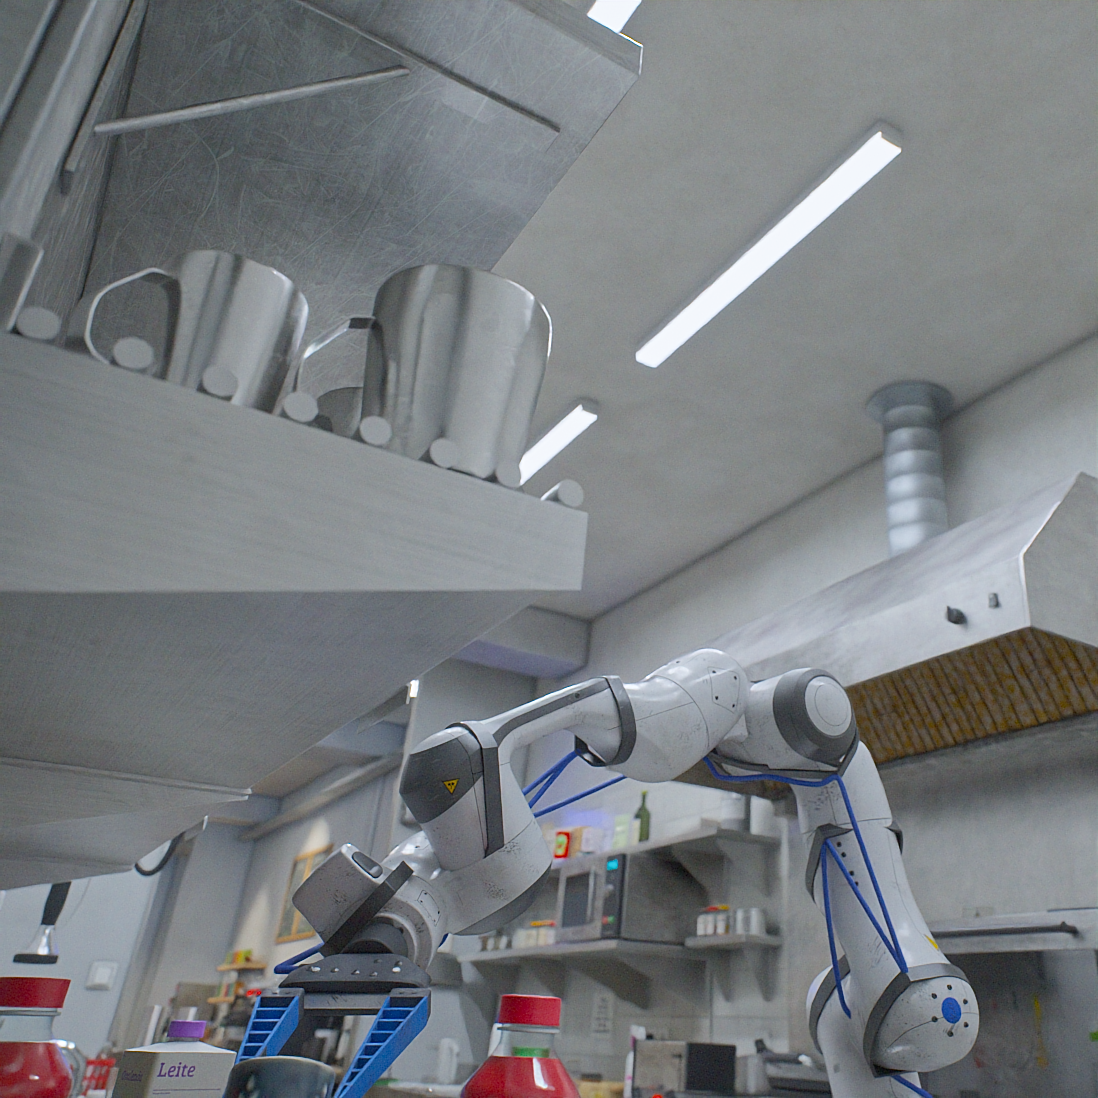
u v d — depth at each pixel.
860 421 3.913
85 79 0.558
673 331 3.375
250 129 0.816
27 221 0.523
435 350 0.604
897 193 2.873
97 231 0.949
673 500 4.562
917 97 2.587
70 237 0.742
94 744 0.954
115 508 0.451
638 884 4.050
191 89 0.785
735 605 4.705
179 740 0.928
